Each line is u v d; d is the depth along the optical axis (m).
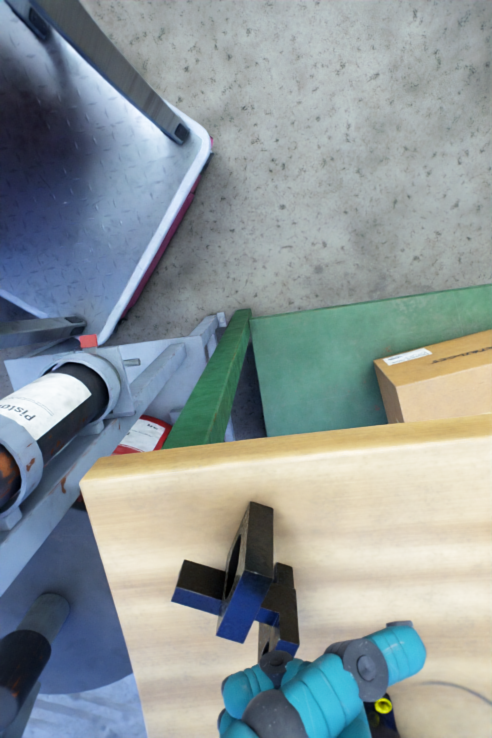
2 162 0.932
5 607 0.632
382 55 0.978
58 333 0.938
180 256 1.122
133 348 0.893
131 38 0.989
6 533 0.308
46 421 0.340
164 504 0.280
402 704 0.321
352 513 0.276
